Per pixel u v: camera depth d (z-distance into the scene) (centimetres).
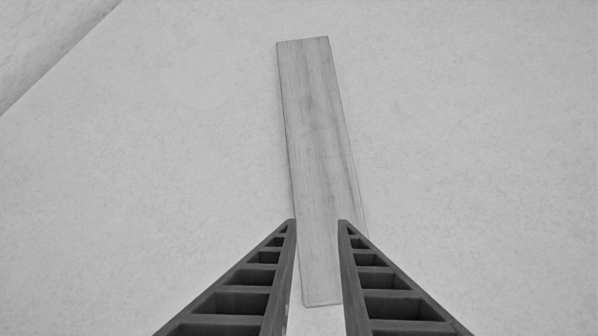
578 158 32.9
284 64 38.3
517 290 28.0
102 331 28.7
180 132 37.3
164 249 31.5
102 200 34.2
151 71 41.6
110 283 30.4
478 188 32.2
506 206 31.2
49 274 31.1
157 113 38.6
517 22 41.3
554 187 31.7
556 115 35.2
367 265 12.4
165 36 44.2
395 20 42.8
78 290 30.3
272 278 11.1
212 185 34.1
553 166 32.7
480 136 34.6
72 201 34.3
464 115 35.9
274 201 32.9
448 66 39.0
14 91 46.4
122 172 35.5
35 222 33.6
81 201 34.3
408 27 42.1
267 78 39.9
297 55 38.8
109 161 36.2
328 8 44.6
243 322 8.2
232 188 33.8
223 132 36.9
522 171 32.7
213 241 31.5
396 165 33.8
